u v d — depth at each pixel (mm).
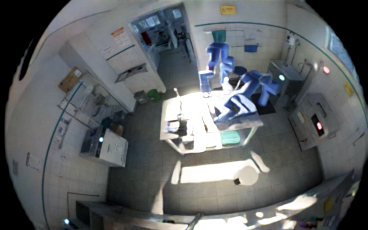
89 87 1597
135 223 852
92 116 1828
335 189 358
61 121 1213
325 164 983
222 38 1537
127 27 1275
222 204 1458
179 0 931
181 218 1327
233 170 1666
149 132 2432
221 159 1801
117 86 2257
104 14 863
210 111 1236
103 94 2127
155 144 2250
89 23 818
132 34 1434
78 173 1402
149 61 2107
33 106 621
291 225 442
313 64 899
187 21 1420
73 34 731
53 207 639
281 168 1433
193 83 2851
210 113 1224
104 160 1608
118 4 743
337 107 653
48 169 829
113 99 2324
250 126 1038
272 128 1787
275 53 1693
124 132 2426
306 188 1091
